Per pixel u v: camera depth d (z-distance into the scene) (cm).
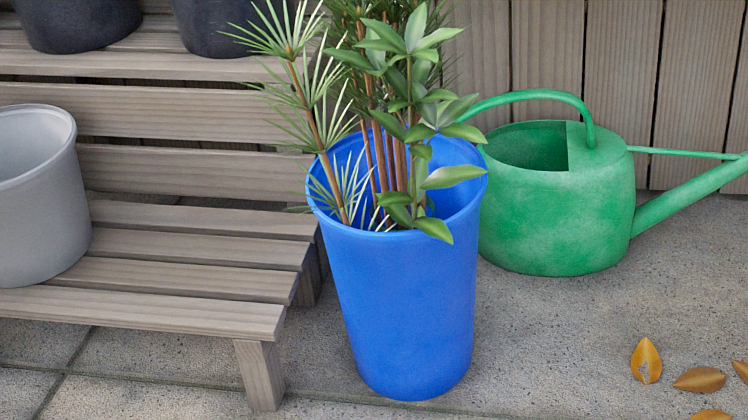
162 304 112.1
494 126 144.9
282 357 123.3
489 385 116.6
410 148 85.5
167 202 157.1
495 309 128.7
